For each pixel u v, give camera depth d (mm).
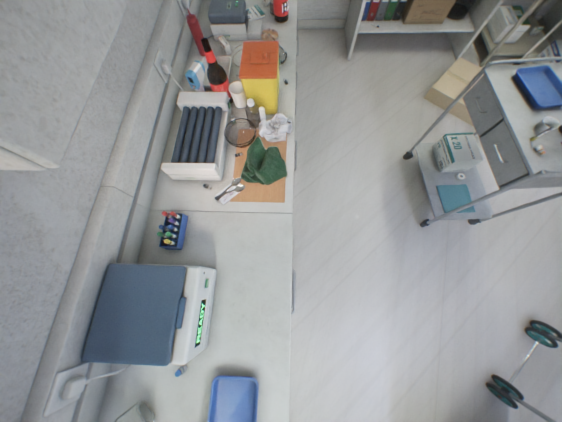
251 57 856
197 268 647
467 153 1522
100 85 673
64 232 575
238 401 669
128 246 777
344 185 1881
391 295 1582
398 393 1391
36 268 513
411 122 2074
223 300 768
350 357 1464
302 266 1669
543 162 938
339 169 1933
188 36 1181
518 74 1065
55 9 250
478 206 1559
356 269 1649
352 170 1926
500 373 1408
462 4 2155
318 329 1525
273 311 751
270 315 748
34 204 507
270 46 880
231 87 993
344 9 2366
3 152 225
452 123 2056
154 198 907
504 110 1034
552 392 1368
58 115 256
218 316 752
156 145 924
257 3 1312
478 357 1441
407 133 2035
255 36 1192
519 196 1798
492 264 1629
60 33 256
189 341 588
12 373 473
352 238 1727
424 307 1549
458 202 1569
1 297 452
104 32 315
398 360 1449
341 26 2511
